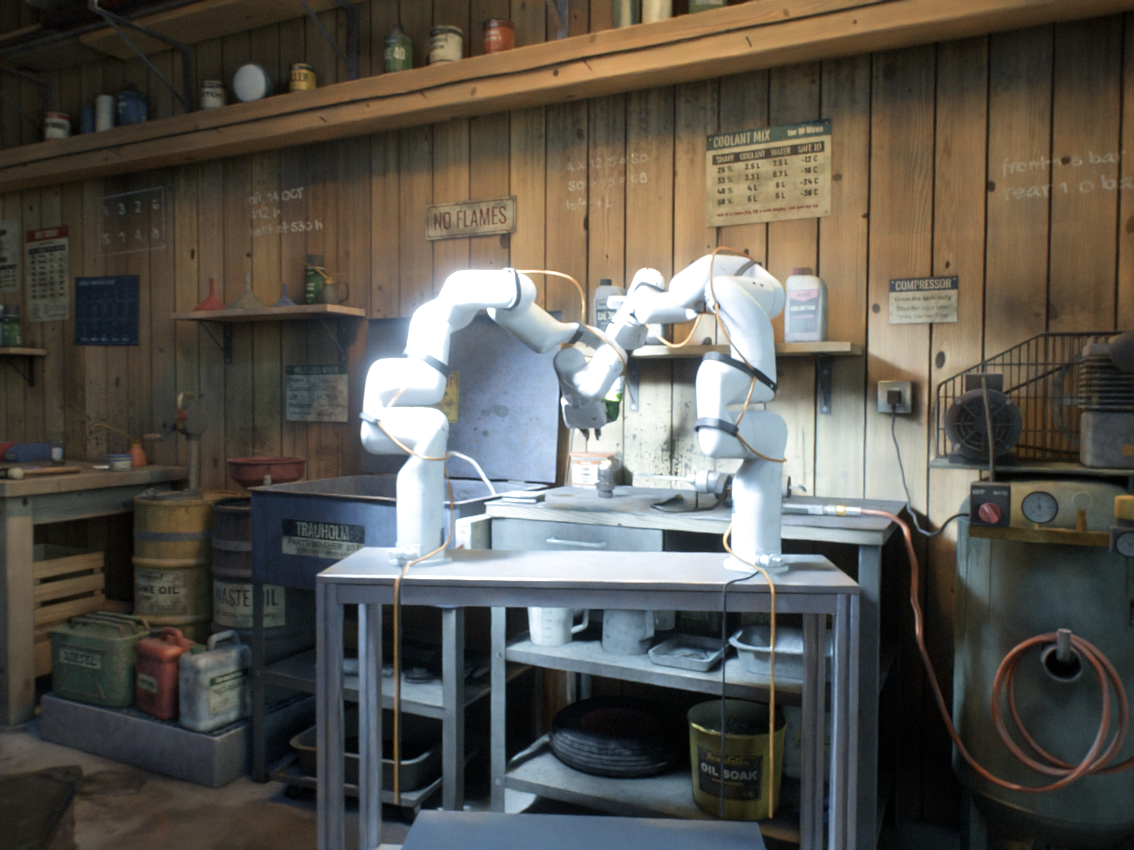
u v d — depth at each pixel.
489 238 2.913
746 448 1.678
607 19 2.705
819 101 2.432
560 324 1.922
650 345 2.505
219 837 2.261
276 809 2.416
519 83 2.692
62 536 3.951
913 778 2.367
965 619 1.930
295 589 2.875
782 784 2.221
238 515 2.811
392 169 3.081
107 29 3.387
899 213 2.345
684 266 2.615
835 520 1.952
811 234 2.449
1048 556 1.763
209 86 3.313
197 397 3.543
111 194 3.742
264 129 3.161
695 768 2.093
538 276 2.837
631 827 1.821
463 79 2.773
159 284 3.624
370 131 3.092
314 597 2.954
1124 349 1.761
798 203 2.459
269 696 2.838
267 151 3.339
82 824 2.326
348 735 2.719
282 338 3.332
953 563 2.311
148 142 3.432
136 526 3.039
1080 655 1.745
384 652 2.749
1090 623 1.739
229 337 3.446
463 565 1.742
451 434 2.883
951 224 2.291
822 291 2.300
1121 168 2.121
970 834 1.918
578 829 1.811
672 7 2.611
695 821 1.848
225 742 2.565
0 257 4.090
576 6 2.750
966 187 2.273
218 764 2.543
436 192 3.002
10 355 3.915
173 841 2.240
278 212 3.323
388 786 2.380
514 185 2.867
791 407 2.487
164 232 3.602
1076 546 1.741
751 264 1.876
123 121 3.516
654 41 2.495
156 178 3.613
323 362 3.246
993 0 2.110
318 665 1.648
